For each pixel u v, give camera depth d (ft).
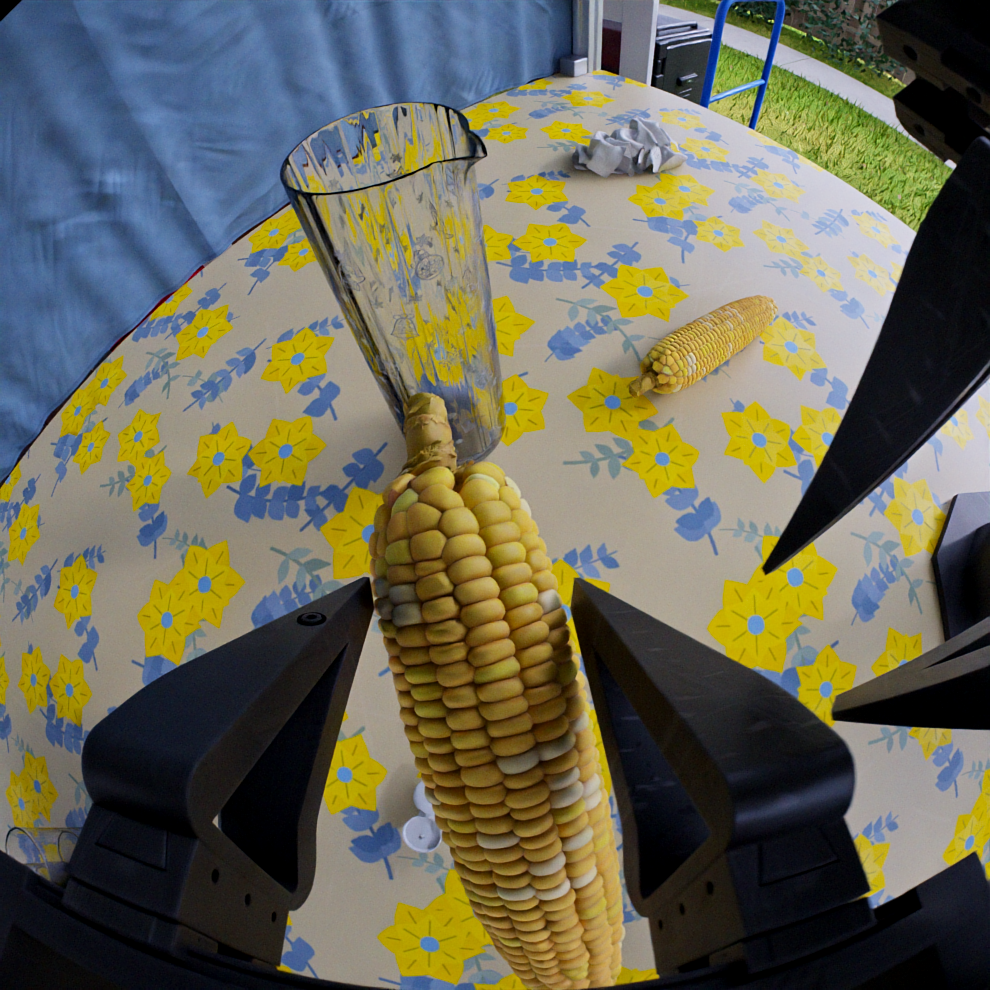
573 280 1.574
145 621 1.258
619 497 1.293
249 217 1.827
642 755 0.285
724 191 1.749
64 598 1.303
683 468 1.308
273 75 1.364
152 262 1.593
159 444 1.480
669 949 0.179
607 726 0.311
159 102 1.114
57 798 1.043
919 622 1.087
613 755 0.297
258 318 1.637
